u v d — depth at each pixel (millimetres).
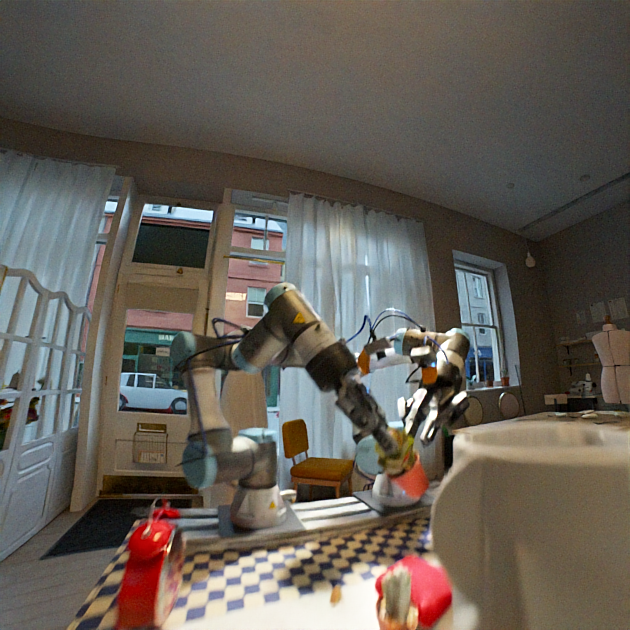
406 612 291
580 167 2934
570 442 206
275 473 626
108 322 2501
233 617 339
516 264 4424
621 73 1959
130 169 2637
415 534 572
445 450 3031
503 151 2860
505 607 131
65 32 1723
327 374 422
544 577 122
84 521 1733
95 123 2422
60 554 1400
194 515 604
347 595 384
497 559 138
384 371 3025
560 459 128
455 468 166
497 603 134
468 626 140
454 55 1903
